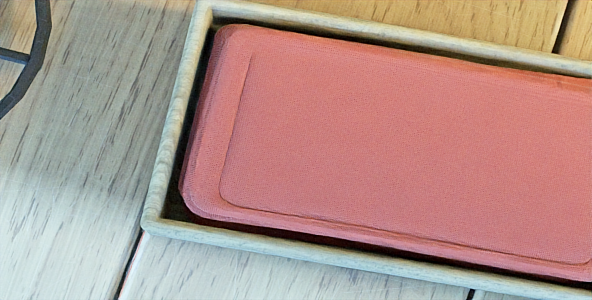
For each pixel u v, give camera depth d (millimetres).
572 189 612
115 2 675
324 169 613
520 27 674
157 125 670
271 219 611
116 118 670
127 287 665
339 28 625
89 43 673
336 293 663
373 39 635
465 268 656
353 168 613
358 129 614
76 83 672
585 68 621
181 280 664
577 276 609
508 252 609
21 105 671
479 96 615
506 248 609
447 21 674
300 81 616
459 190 612
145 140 669
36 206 667
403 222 611
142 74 672
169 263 665
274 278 664
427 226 610
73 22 674
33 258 665
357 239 619
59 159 669
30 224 666
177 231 616
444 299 663
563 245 609
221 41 633
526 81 615
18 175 668
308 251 615
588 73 623
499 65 642
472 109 615
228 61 616
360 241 619
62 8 675
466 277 613
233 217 619
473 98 615
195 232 615
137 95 671
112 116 670
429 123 614
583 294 613
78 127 670
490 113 614
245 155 613
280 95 615
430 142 613
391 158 613
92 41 673
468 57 637
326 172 613
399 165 612
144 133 670
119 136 670
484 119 614
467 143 613
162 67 672
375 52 617
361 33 626
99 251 665
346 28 624
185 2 675
